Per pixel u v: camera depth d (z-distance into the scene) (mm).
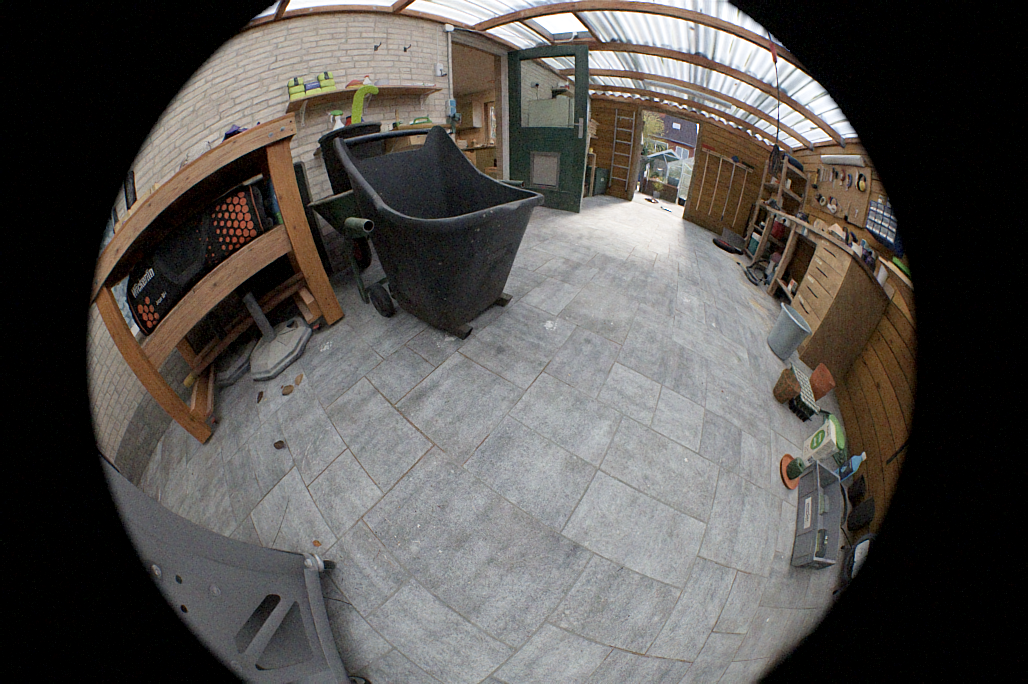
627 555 387
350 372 799
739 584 211
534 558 411
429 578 371
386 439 622
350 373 796
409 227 511
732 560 279
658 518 438
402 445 612
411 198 874
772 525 286
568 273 1282
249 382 746
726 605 182
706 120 1680
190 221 242
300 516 418
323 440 600
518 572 389
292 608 163
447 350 870
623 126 2788
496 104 1874
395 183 778
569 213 2369
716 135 1766
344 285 1305
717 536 351
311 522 415
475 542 441
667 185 5683
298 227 645
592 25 579
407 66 810
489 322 978
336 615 244
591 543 424
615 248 1619
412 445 614
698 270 1488
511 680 174
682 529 400
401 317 1022
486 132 4288
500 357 842
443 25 605
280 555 207
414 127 1020
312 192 998
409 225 507
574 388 743
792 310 720
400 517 472
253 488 428
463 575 382
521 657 226
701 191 2672
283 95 378
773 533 265
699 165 2405
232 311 848
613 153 3268
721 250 2133
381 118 1023
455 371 801
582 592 340
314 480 505
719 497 430
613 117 2756
